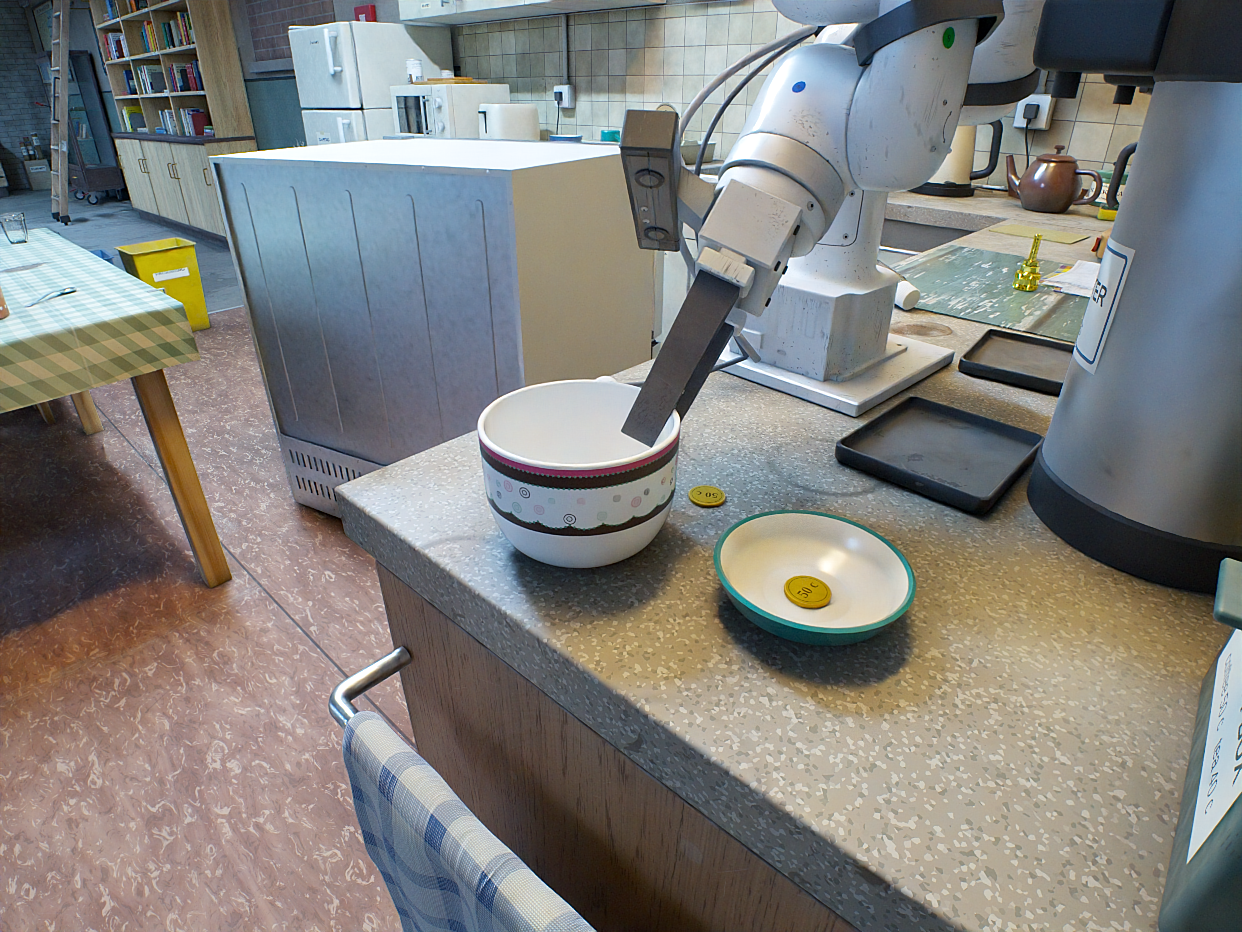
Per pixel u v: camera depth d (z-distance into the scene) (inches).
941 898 8.67
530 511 13.41
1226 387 12.36
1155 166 12.74
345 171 56.74
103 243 229.42
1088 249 47.60
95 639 61.56
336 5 155.38
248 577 70.15
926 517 16.73
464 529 16.13
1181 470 13.35
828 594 13.58
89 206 310.98
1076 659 12.46
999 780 10.23
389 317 61.74
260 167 61.14
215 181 64.01
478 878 12.87
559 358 61.28
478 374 59.73
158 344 55.53
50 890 41.26
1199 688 11.77
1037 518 16.70
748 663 12.43
